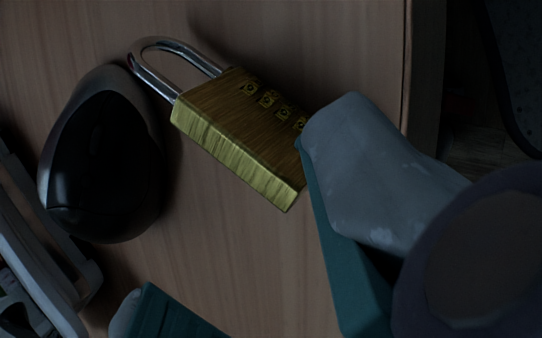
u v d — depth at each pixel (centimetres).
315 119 6.1
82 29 21.6
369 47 14.3
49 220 31.3
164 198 23.8
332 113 5.8
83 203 19.4
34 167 32.3
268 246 21.3
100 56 21.7
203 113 14.0
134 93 19.9
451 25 80.7
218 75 16.8
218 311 26.5
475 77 82.8
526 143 58.9
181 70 19.2
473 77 83.0
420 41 14.8
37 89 26.9
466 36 80.0
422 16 14.6
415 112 15.8
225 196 21.3
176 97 14.7
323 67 15.6
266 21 15.9
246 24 16.4
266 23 16.0
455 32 80.9
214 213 22.3
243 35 16.7
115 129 19.1
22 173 31.8
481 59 80.4
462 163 92.6
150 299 7.5
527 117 57.1
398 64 14.1
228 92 15.3
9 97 30.1
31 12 23.7
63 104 25.7
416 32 13.9
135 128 19.7
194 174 21.8
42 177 19.5
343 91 15.6
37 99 27.4
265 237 21.1
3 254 29.5
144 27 19.2
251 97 15.7
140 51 15.8
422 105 17.1
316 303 21.4
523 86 55.5
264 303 23.6
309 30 15.2
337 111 5.7
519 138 59.2
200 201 22.4
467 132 88.9
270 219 20.4
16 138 32.2
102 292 35.6
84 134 18.8
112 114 19.1
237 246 22.5
